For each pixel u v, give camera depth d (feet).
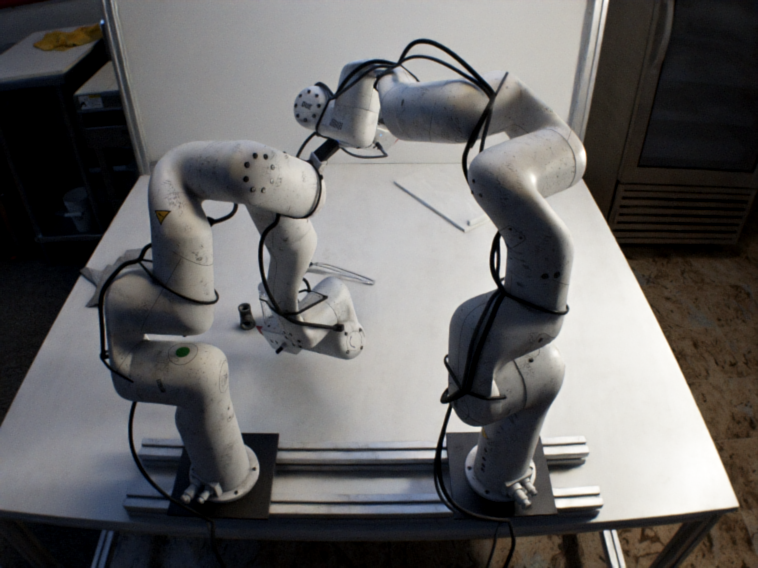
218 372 2.681
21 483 3.385
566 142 2.310
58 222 9.310
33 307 8.643
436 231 5.455
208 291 2.627
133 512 3.222
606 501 3.307
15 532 3.544
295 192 2.672
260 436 3.542
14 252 9.796
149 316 2.556
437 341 4.367
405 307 4.658
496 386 2.540
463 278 4.927
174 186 2.556
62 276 9.235
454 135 2.387
